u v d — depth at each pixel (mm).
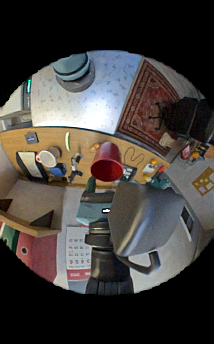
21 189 312
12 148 180
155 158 517
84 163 454
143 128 1017
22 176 373
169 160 1848
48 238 150
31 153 274
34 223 145
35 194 370
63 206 424
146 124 952
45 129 222
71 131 279
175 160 1667
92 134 318
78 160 349
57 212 368
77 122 230
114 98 171
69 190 554
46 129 224
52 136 265
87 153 401
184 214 646
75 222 370
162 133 1084
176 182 1635
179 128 406
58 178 519
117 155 135
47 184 486
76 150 370
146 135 1133
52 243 162
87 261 177
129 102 659
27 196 314
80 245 252
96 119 237
